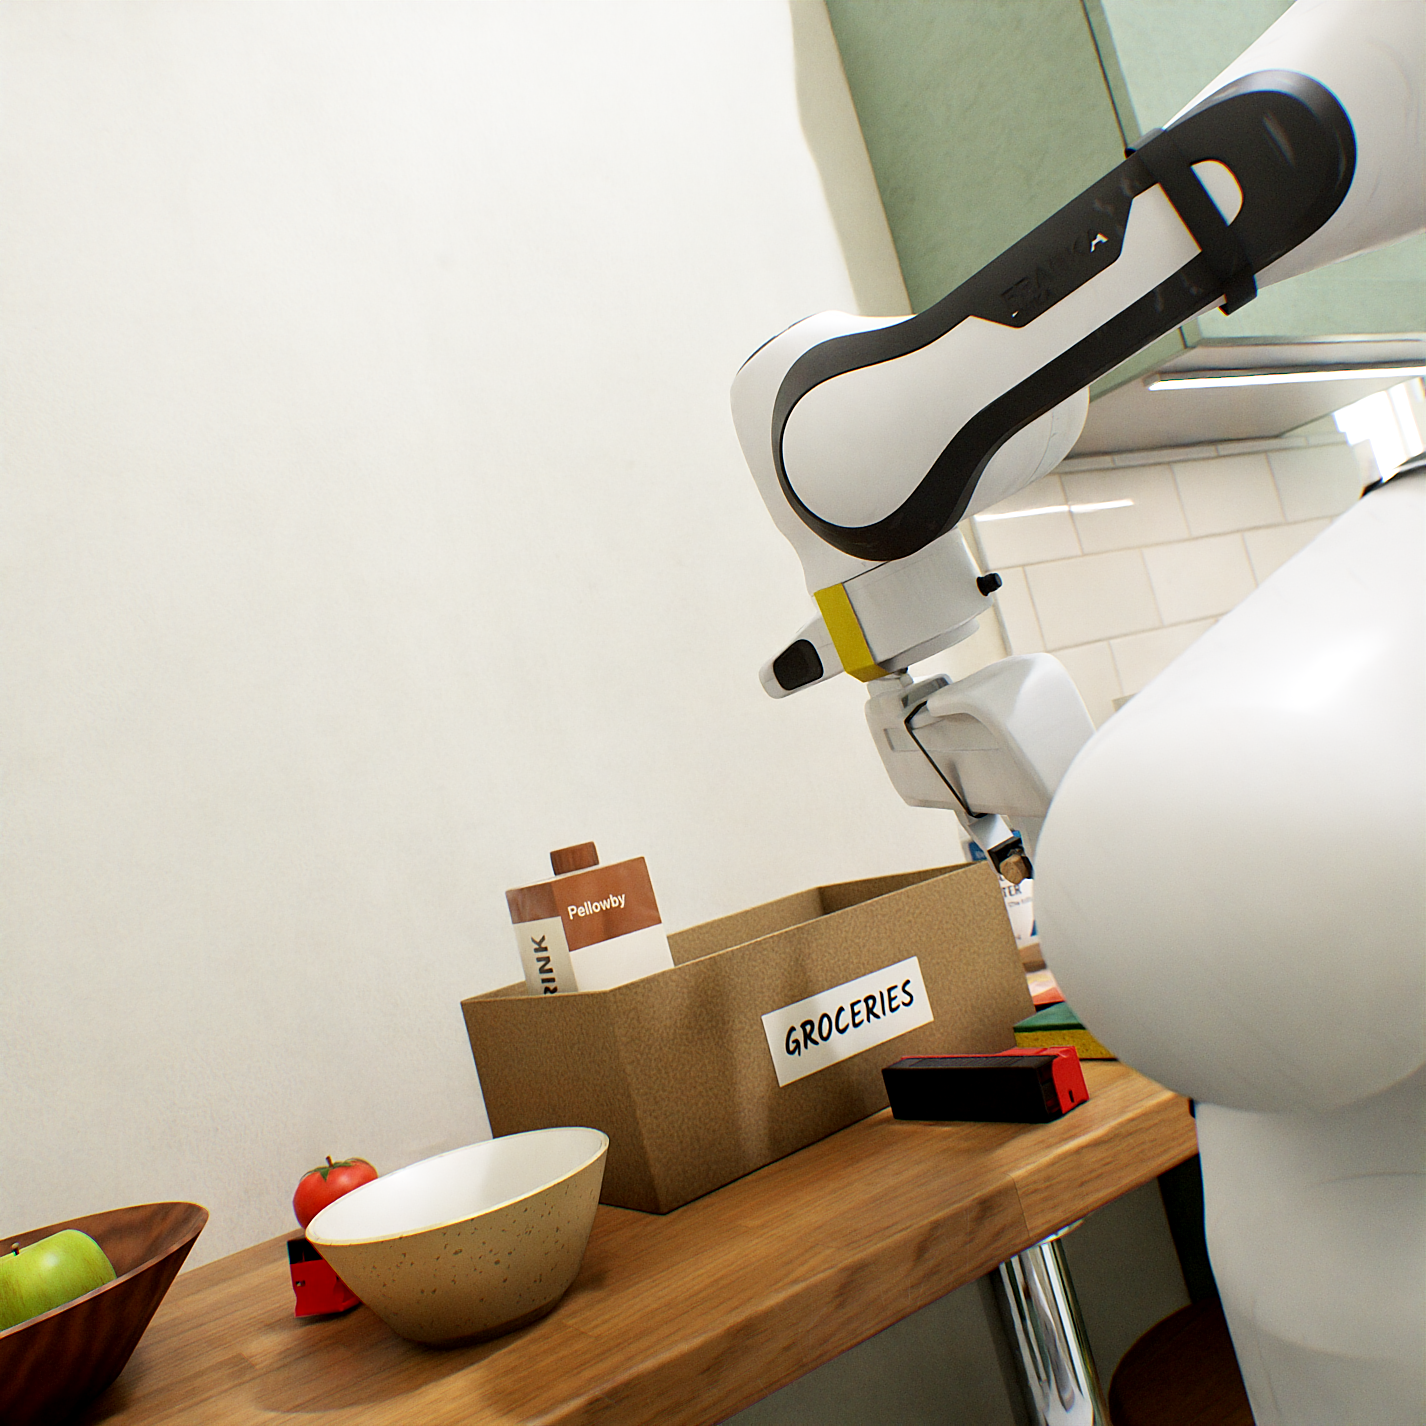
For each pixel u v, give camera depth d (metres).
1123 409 1.343
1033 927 1.177
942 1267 0.620
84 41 1.022
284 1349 0.671
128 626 0.951
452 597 1.086
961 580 0.677
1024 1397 0.686
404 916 1.012
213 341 1.026
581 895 0.830
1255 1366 0.366
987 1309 0.699
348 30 1.144
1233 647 0.319
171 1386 0.659
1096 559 1.493
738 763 1.198
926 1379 1.168
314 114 1.111
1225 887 0.273
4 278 0.956
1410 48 0.436
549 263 1.203
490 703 1.085
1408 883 0.265
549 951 0.836
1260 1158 0.388
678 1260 0.653
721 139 1.341
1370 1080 0.277
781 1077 0.798
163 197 1.029
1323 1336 0.342
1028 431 0.589
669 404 1.240
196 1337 0.730
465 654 1.082
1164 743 0.291
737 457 1.269
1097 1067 0.809
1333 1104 0.284
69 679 0.924
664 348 1.250
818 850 1.224
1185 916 0.277
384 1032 0.986
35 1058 0.867
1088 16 1.192
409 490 1.086
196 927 0.934
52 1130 0.863
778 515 0.695
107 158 1.013
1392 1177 0.355
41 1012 0.874
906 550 0.573
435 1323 0.598
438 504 1.097
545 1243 0.602
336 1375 0.615
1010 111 1.276
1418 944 0.265
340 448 1.062
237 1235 0.907
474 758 1.068
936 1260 0.620
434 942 1.020
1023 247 0.498
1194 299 0.474
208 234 1.042
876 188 1.444
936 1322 1.186
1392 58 0.439
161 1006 0.912
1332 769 0.273
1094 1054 0.826
